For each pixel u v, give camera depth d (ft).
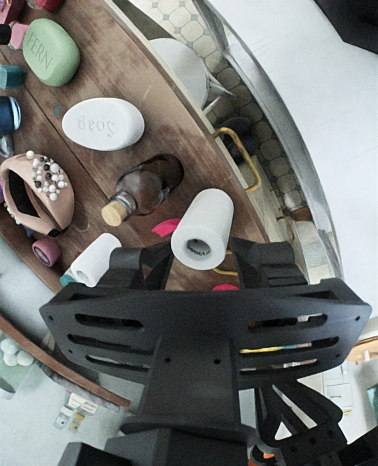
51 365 0.766
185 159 0.592
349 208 0.973
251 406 1.248
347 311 0.179
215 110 2.655
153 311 0.204
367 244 1.048
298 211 3.200
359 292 1.300
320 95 0.690
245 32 0.615
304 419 0.890
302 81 0.683
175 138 0.558
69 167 0.749
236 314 0.193
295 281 0.254
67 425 0.913
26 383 0.860
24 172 0.620
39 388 0.911
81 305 0.217
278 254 0.304
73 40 0.402
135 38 0.410
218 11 0.574
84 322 0.238
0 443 0.526
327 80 0.629
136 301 0.202
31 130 0.677
